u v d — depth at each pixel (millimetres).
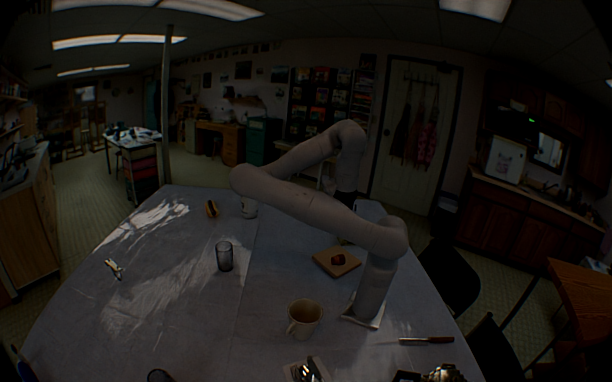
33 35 689
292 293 769
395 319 676
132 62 4562
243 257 916
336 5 1804
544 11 527
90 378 284
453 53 2230
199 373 442
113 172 3481
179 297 666
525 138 1716
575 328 242
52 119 4302
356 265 908
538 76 1611
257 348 552
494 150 1929
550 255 1608
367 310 648
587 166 1250
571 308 311
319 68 3287
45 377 161
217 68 4547
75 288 531
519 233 1850
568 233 1412
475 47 1850
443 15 1417
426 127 2673
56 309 408
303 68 3436
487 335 570
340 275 858
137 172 2388
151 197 1277
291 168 650
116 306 548
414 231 2709
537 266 1731
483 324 618
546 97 1467
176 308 622
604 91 561
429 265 1099
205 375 442
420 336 603
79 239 1699
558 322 1046
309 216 583
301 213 588
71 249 1529
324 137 618
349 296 774
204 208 1243
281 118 3987
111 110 6341
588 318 221
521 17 795
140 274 712
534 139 1733
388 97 2908
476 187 2076
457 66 2252
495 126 1908
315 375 485
